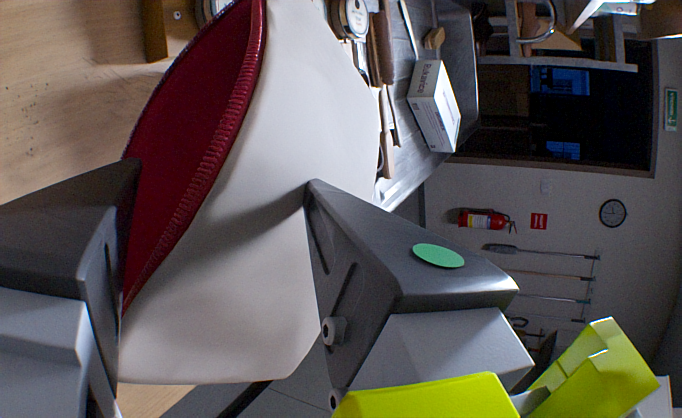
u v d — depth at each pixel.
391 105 0.771
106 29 0.274
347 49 0.630
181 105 0.124
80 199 0.061
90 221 0.054
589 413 0.057
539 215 3.112
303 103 0.102
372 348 0.063
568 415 0.061
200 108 0.129
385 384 0.058
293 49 0.103
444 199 3.517
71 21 0.242
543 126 4.453
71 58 0.251
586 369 0.060
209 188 0.077
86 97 0.271
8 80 0.203
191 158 0.131
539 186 3.034
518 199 3.167
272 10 0.102
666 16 0.721
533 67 5.511
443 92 0.899
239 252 0.094
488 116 5.353
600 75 8.305
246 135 0.079
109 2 0.270
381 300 0.062
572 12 0.813
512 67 5.046
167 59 0.319
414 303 0.060
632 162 5.282
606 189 2.729
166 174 0.125
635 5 0.785
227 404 1.648
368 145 0.162
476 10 1.608
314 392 1.693
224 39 0.120
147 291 0.078
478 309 0.066
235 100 0.078
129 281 0.103
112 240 0.061
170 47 0.304
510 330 0.063
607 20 1.536
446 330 0.059
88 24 0.257
